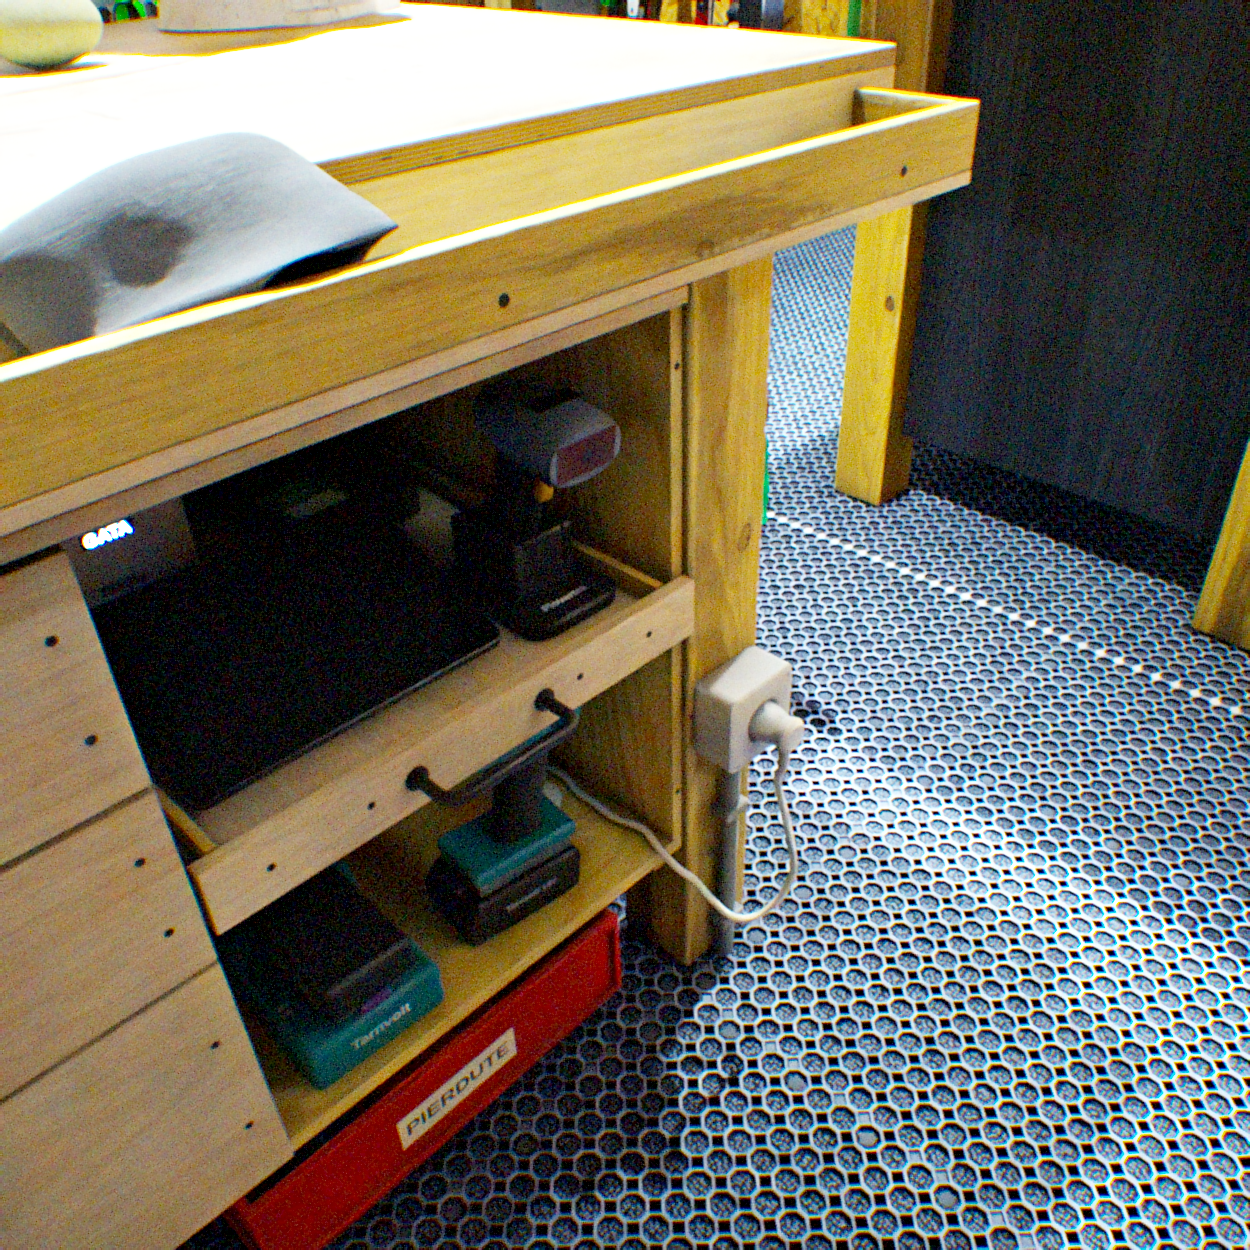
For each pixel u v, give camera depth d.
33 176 0.460
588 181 0.576
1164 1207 0.917
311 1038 0.806
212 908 0.627
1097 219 1.493
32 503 0.350
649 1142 0.984
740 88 0.630
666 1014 1.095
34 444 0.344
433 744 0.709
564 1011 1.049
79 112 0.591
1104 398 1.596
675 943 1.129
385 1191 0.930
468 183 0.523
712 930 1.142
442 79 0.637
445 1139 0.969
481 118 0.531
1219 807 1.299
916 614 1.648
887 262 1.698
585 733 1.050
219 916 0.634
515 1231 0.921
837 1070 1.035
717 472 0.833
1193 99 1.345
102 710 0.528
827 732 1.441
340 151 0.477
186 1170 0.696
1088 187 1.482
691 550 0.850
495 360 0.622
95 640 0.512
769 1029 1.077
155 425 0.370
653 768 0.992
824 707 1.475
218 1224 0.924
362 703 0.727
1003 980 1.116
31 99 0.638
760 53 0.691
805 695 1.499
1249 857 1.235
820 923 1.177
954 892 1.206
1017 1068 1.028
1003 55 1.486
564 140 0.554
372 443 1.062
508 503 0.810
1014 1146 0.970
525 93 0.587
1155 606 1.659
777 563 1.776
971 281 1.666
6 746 0.500
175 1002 0.634
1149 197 1.432
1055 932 1.157
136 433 0.367
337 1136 0.863
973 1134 0.988
